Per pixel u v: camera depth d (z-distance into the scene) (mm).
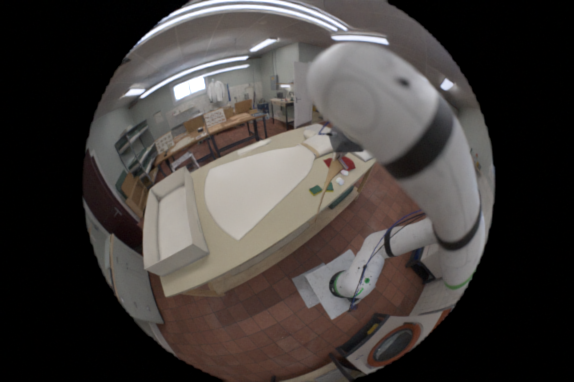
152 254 424
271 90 3936
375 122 66
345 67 55
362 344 309
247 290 1048
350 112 76
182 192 927
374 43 1013
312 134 1404
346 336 550
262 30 1131
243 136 3626
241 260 584
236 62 2987
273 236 689
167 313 458
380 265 335
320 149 1199
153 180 2213
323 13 286
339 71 59
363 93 59
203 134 1932
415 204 1674
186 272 478
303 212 796
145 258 332
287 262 1302
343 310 377
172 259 412
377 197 1882
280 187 944
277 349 499
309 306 911
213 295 775
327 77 67
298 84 2640
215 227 718
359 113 71
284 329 719
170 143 1755
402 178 78
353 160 1172
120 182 1006
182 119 3111
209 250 606
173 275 435
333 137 295
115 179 833
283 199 872
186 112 3073
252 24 827
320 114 5082
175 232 652
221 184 985
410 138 53
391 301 722
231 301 924
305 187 943
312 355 405
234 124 2101
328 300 432
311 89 87
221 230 706
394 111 52
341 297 425
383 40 674
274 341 590
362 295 276
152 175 2271
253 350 454
